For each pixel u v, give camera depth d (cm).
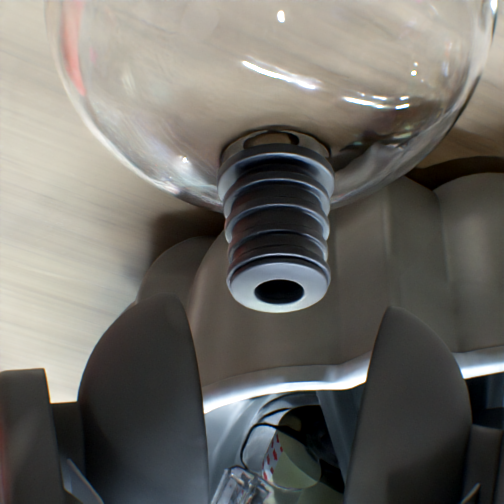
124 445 16.1
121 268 51.5
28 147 45.1
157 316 16.9
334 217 44.0
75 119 43.9
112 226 49.1
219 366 41.0
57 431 16.9
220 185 28.4
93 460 16.6
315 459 54.5
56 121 44.0
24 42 40.7
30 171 46.2
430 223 42.6
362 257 41.7
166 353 16.3
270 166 27.7
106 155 45.5
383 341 16.6
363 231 42.3
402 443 16.0
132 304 49.6
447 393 16.7
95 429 16.6
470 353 38.7
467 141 45.2
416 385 16.4
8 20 39.9
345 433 49.8
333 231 43.4
